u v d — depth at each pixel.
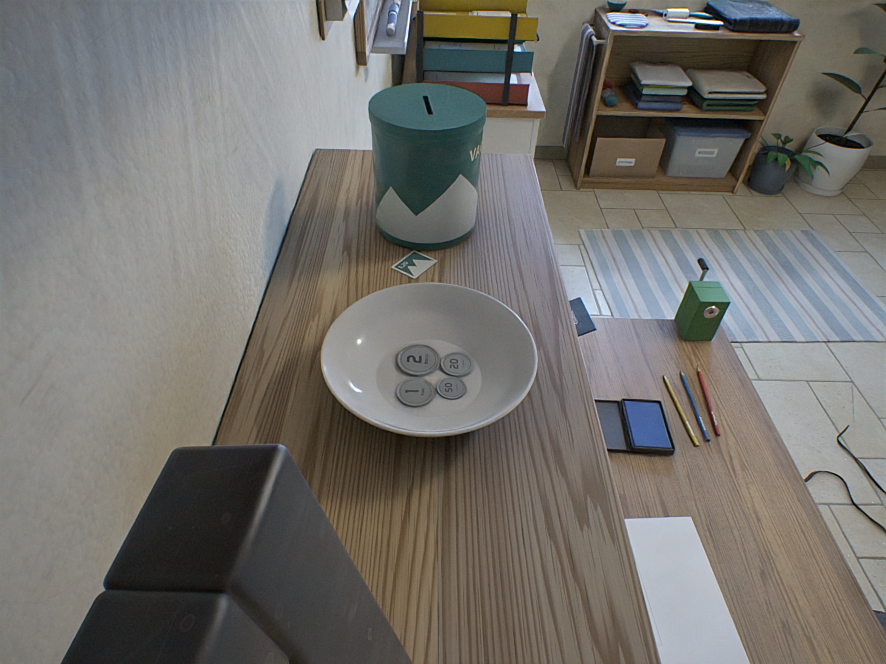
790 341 2.286
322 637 0.077
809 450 1.910
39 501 0.186
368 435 0.339
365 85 1.068
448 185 0.439
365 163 0.585
